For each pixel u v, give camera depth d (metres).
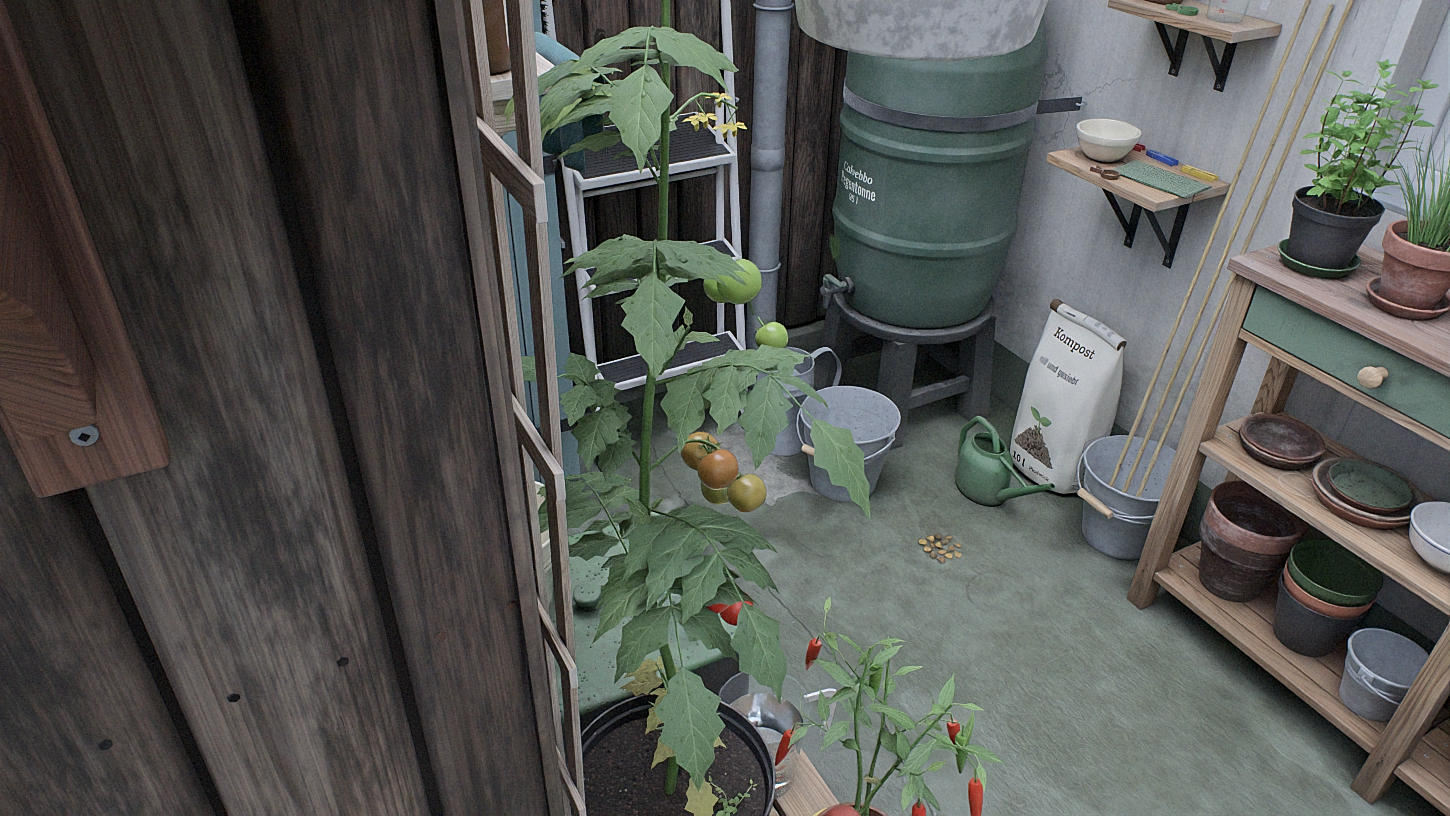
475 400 0.490
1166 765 1.804
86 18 0.338
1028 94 2.126
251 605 0.487
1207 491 2.212
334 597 0.511
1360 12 1.674
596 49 0.588
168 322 0.401
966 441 2.404
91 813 0.505
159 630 0.477
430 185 0.424
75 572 0.443
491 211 0.628
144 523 0.443
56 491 0.391
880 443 2.286
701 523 0.829
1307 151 1.592
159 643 0.482
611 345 2.635
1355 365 1.562
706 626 0.803
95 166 0.361
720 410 0.742
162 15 0.350
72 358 0.332
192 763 0.542
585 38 2.198
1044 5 0.555
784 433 2.504
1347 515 1.676
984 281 2.358
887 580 2.180
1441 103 1.674
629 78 0.574
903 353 2.432
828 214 2.762
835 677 1.090
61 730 0.473
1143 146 2.106
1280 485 1.766
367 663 0.546
